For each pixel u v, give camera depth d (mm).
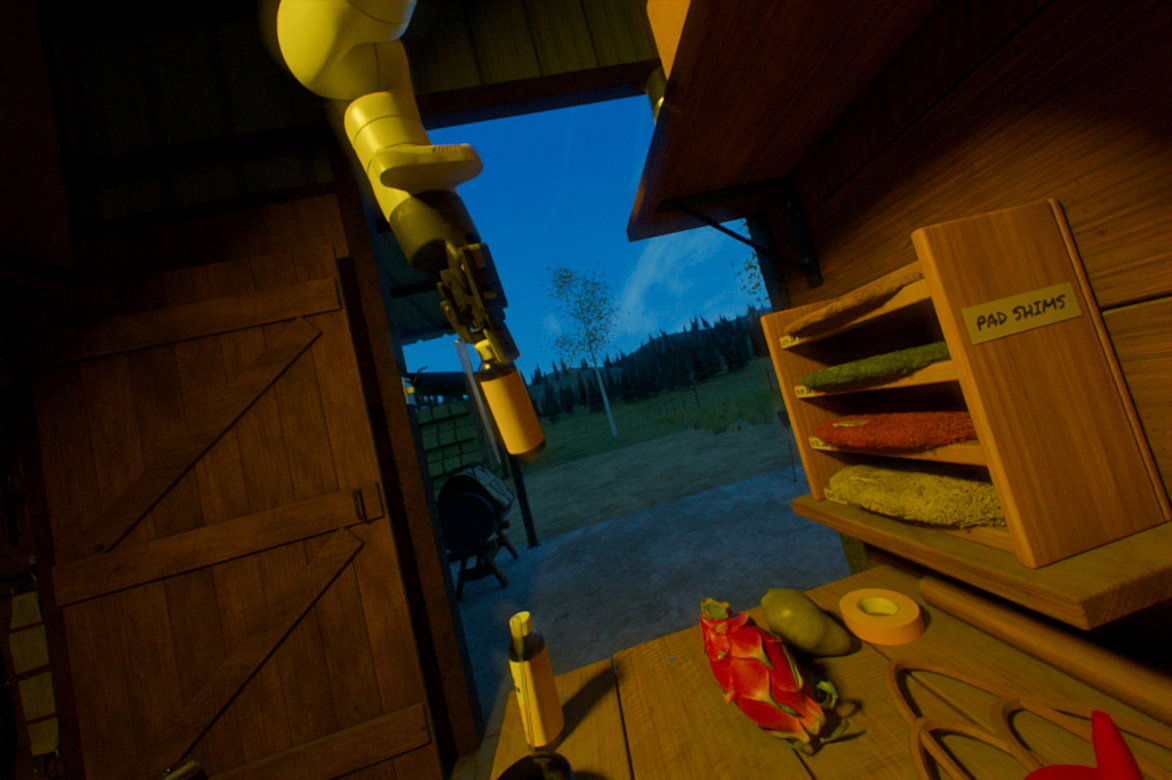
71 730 1267
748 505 3566
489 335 358
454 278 357
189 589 1327
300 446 1421
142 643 1292
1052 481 260
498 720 1649
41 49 1636
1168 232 243
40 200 1574
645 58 1966
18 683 1399
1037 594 241
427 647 1538
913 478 370
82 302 1382
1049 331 272
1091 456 265
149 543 1308
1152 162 242
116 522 1303
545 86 1831
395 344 1672
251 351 1435
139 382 1377
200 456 1365
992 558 278
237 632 1331
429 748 1366
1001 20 295
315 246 1507
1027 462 260
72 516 1307
